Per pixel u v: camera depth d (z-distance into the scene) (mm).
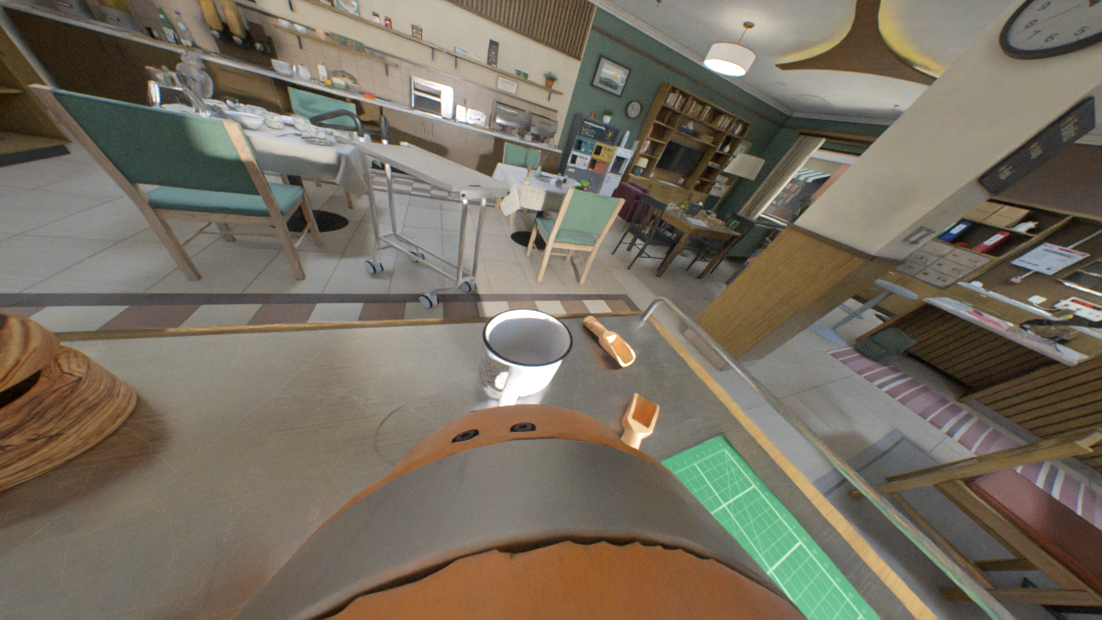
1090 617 1139
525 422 75
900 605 222
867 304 2667
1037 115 890
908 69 2708
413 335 320
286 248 1425
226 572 150
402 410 246
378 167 3534
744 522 242
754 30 3060
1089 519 1626
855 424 1794
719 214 7011
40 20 2089
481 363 281
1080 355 2277
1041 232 3279
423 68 3384
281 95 2837
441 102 3451
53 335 178
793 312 1485
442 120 3328
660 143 5053
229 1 2509
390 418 238
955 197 1066
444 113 3433
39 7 2124
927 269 3791
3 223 1342
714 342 362
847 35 2487
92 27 2171
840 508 1252
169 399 207
